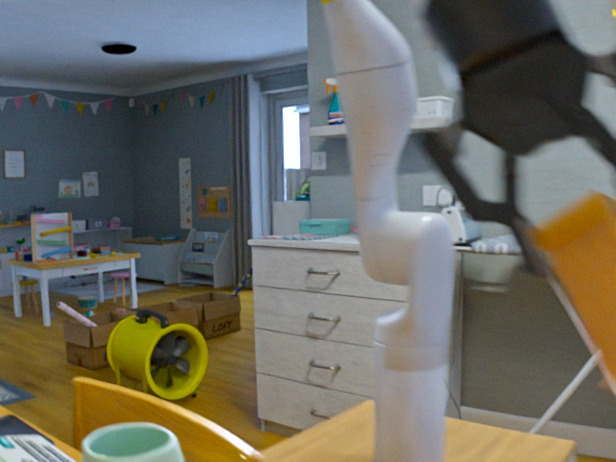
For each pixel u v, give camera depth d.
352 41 0.655
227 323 4.419
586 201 0.293
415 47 2.554
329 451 0.806
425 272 0.697
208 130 6.828
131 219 7.724
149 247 6.856
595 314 0.287
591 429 2.163
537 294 2.297
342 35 0.660
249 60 6.161
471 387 2.488
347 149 2.801
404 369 0.713
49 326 4.617
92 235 7.215
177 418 0.726
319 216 2.921
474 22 0.300
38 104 6.584
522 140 0.318
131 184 7.712
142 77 6.832
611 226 0.285
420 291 0.697
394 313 0.728
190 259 6.764
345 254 2.260
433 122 2.310
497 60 0.315
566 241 0.302
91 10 4.070
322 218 2.911
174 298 5.878
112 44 5.042
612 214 0.290
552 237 0.304
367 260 0.739
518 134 0.313
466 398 2.504
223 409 2.877
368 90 0.665
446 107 2.431
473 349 2.475
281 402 2.499
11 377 3.274
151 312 2.997
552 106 0.312
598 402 2.156
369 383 2.227
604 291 0.285
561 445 0.774
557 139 0.312
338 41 0.667
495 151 2.371
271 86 6.226
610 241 0.285
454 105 2.465
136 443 0.549
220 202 6.727
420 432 0.716
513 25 0.292
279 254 2.454
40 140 6.629
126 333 2.999
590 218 0.291
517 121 0.311
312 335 2.377
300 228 2.753
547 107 0.312
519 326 2.348
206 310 4.227
